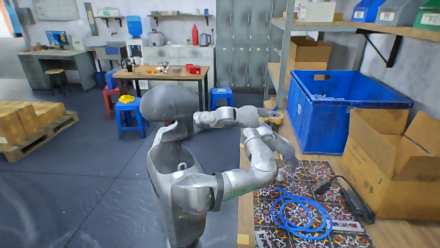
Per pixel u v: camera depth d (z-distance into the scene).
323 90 1.512
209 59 4.256
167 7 4.334
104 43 4.765
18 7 4.597
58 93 4.623
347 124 1.042
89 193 2.106
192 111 0.542
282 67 1.550
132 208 1.944
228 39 4.062
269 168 0.586
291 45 1.729
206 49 4.178
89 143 2.891
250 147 0.653
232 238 1.683
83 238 1.693
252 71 4.282
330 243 0.699
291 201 0.843
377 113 0.937
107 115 3.443
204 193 0.513
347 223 0.762
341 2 1.846
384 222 0.767
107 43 4.747
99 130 3.199
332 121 1.042
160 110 0.509
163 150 0.589
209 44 4.537
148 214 1.886
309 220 0.774
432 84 0.934
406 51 1.091
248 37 4.014
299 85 1.247
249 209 0.821
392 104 0.970
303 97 1.180
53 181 2.257
